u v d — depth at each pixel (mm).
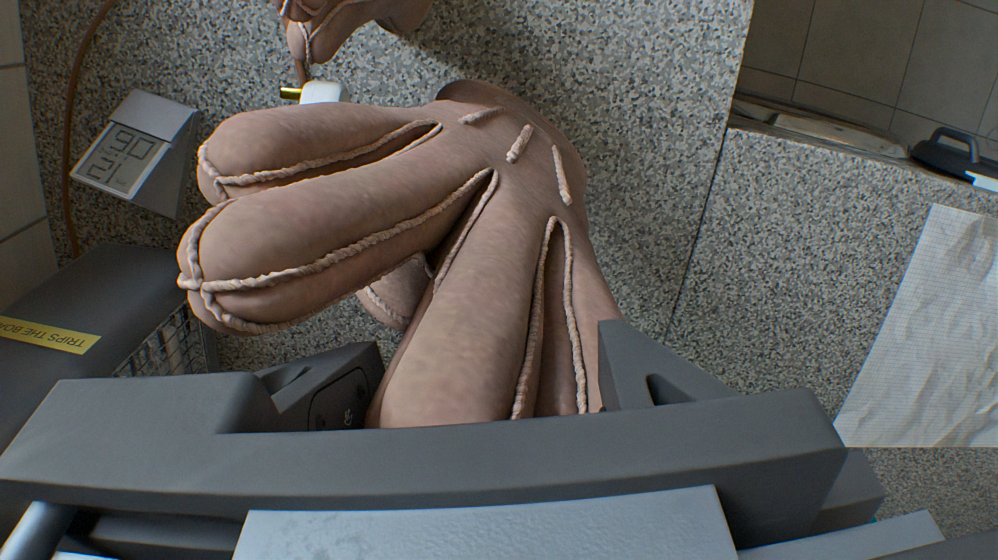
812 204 421
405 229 110
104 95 394
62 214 445
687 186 419
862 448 546
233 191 102
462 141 150
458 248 124
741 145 402
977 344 479
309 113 120
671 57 375
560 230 154
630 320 476
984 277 443
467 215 139
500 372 87
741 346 486
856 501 57
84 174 346
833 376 500
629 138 404
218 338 500
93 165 352
